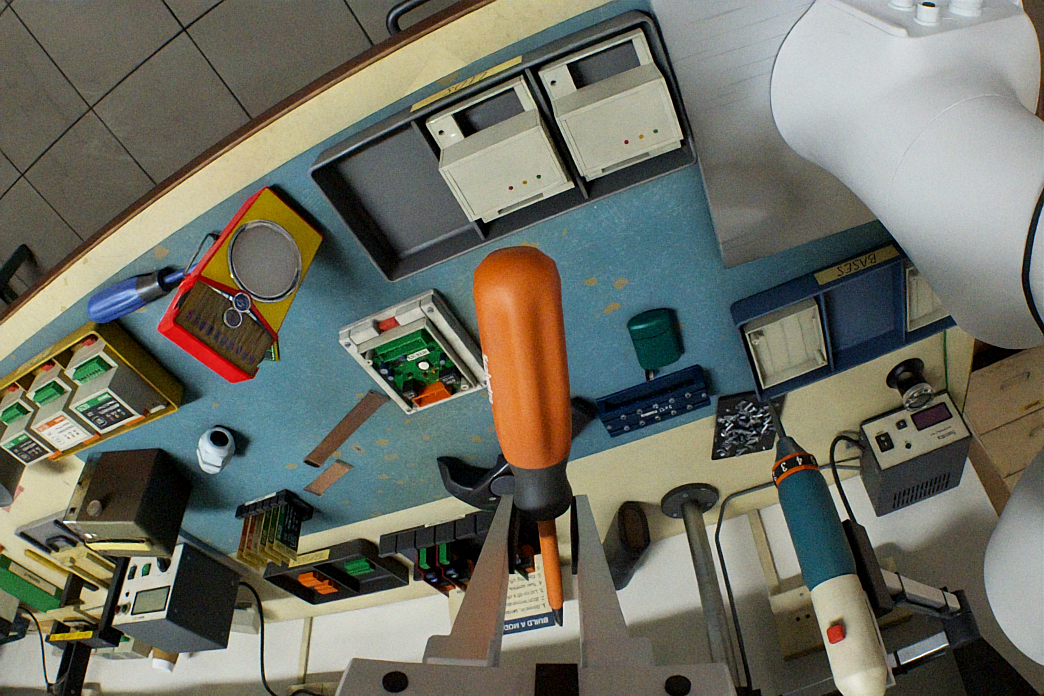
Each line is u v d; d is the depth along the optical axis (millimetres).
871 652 299
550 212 446
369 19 1162
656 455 717
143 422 588
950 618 457
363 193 449
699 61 380
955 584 635
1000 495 1678
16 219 1395
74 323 523
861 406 679
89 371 512
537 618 818
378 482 726
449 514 788
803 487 384
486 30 374
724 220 472
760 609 743
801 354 586
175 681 1077
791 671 671
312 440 664
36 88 1151
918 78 279
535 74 392
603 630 161
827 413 683
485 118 413
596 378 613
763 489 794
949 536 677
